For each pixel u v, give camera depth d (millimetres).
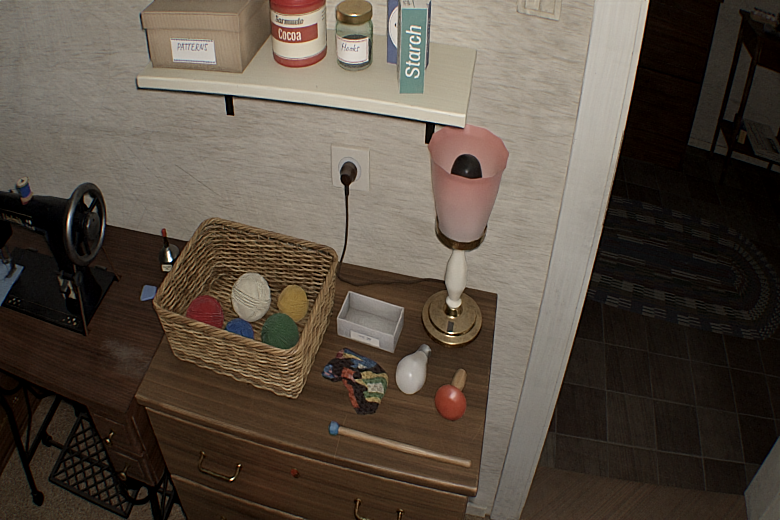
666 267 2600
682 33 2679
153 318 1288
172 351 1191
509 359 1453
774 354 2267
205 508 1316
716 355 2272
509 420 1578
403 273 1379
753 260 2654
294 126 1227
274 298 1284
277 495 1187
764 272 2598
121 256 1414
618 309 2435
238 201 1373
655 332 2355
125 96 1275
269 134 1251
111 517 1785
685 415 2085
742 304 2457
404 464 1045
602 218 1174
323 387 1148
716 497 1845
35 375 1167
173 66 989
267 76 963
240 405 1114
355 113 1179
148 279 1365
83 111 1325
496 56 1045
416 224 1295
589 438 2036
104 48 1211
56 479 1697
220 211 1403
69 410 2042
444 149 1092
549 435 2047
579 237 1197
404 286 1323
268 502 1214
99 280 1350
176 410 1102
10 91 1339
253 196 1355
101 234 1227
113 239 1455
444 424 1099
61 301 1302
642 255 2648
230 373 1151
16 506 1760
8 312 1281
